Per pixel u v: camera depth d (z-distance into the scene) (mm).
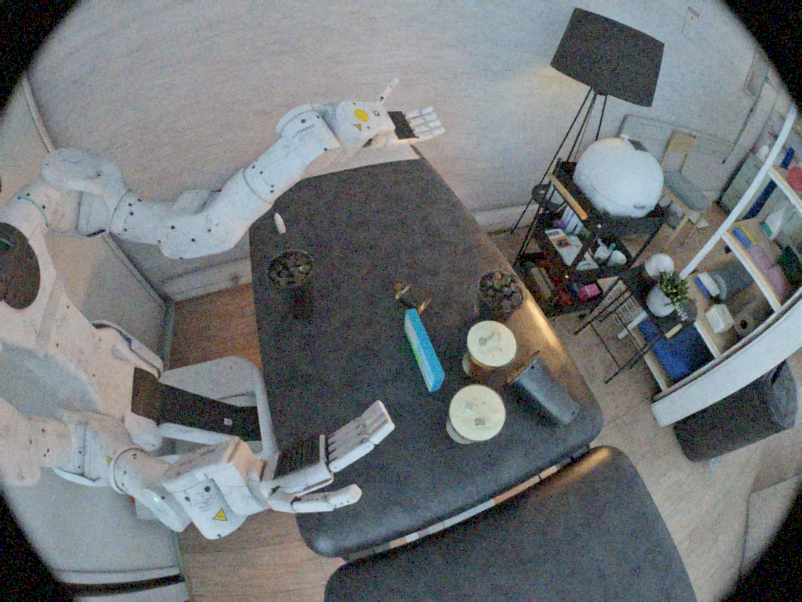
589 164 923
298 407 565
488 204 1776
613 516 429
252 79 878
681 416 1080
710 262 1941
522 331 673
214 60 769
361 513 461
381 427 326
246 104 944
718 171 2176
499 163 1540
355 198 918
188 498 272
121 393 485
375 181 972
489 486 499
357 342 645
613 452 524
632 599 313
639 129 1512
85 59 512
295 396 577
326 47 872
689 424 1075
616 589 335
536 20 920
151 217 443
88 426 348
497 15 891
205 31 675
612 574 357
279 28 765
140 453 359
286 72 902
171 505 289
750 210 1067
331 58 911
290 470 306
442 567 407
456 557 418
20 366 453
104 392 412
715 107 1434
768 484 876
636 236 1952
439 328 671
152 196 1065
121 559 555
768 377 688
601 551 390
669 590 301
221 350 1398
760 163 1787
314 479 305
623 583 340
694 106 1416
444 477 500
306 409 563
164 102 803
